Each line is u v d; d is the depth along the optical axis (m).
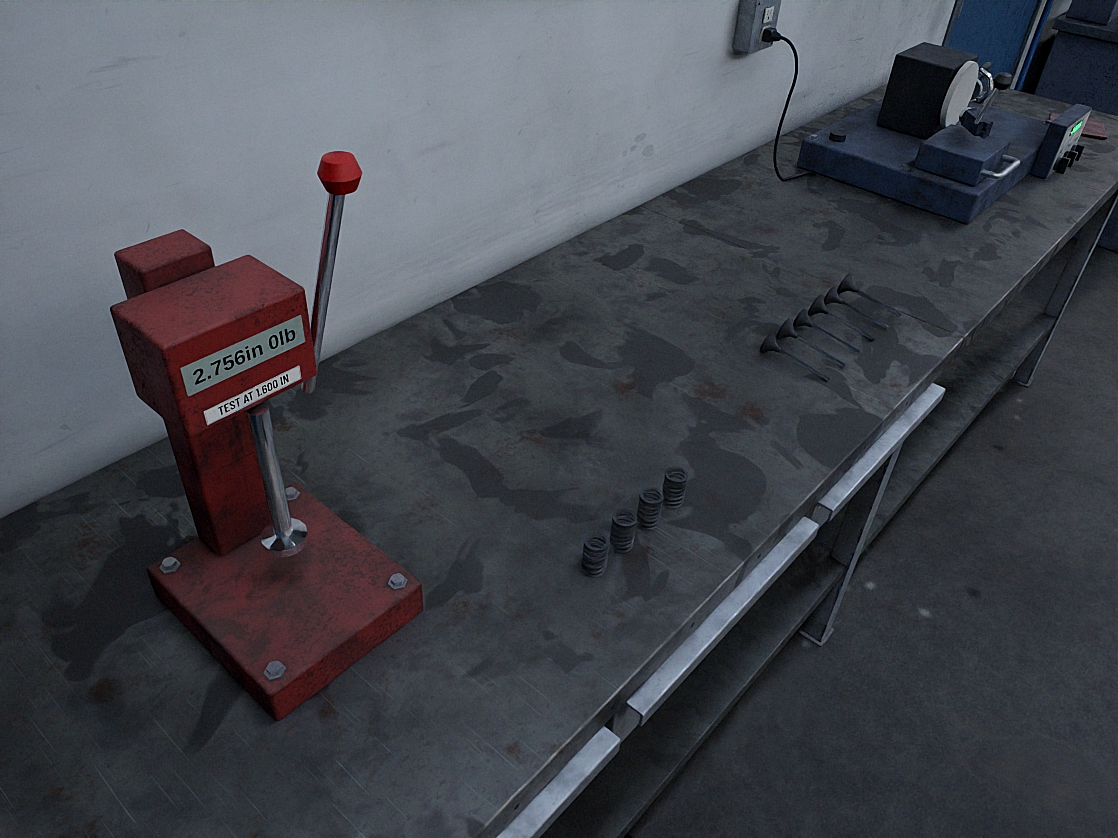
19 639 0.953
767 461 1.246
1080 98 3.622
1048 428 2.787
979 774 1.840
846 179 2.024
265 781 0.842
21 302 1.003
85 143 0.978
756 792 1.784
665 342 1.473
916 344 1.507
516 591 1.039
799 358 1.456
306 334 0.818
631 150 1.792
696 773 1.810
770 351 1.468
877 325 1.549
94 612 0.986
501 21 1.366
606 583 1.056
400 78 1.267
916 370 1.445
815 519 1.340
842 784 1.807
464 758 0.870
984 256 1.778
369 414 1.285
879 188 1.981
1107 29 3.443
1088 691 2.015
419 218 1.423
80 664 0.933
